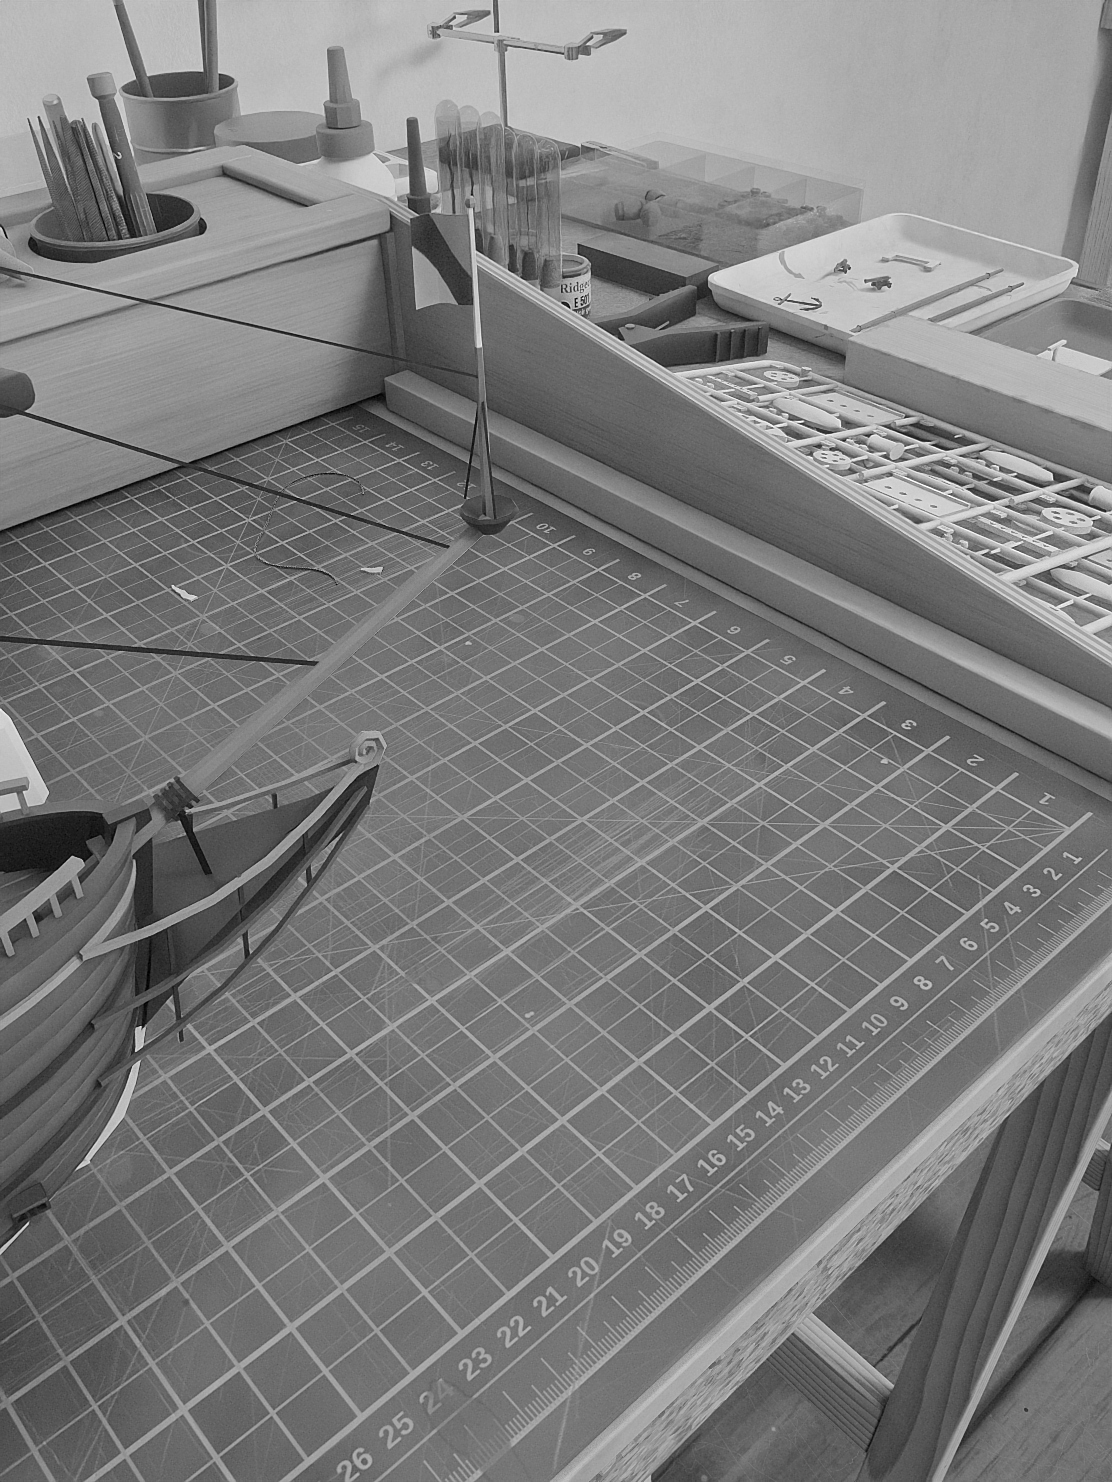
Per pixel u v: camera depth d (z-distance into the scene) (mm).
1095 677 427
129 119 795
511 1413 271
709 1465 1028
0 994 234
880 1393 887
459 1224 304
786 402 605
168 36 898
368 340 626
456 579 519
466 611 501
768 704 453
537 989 358
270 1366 280
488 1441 267
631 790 420
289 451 606
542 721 448
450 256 246
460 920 378
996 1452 1031
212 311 567
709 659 474
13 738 407
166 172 641
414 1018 351
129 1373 279
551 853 398
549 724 447
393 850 401
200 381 578
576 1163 316
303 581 520
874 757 430
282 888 277
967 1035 343
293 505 567
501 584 515
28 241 585
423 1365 279
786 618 499
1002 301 724
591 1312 287
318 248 582
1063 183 1739
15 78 847
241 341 582
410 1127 325
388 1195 310
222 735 446
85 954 244
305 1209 308
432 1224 304
